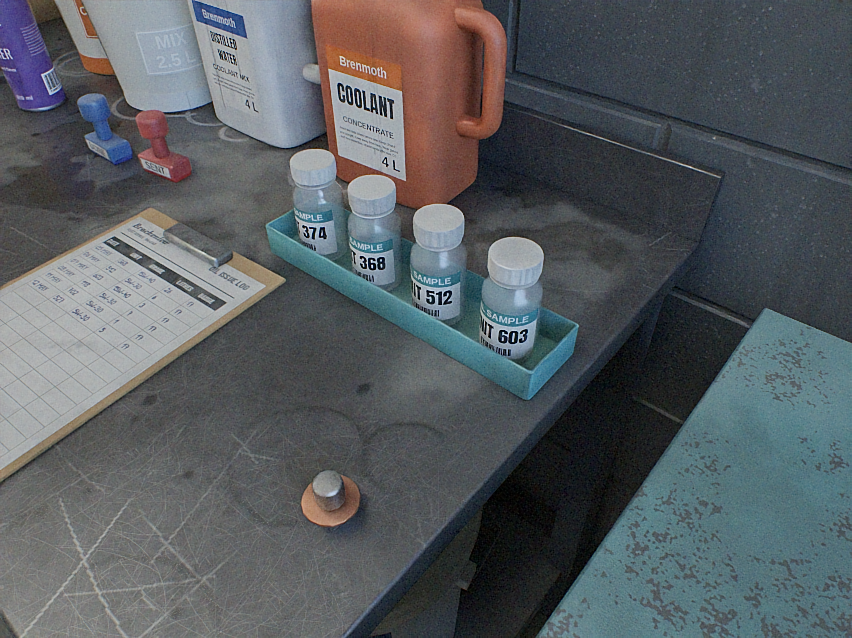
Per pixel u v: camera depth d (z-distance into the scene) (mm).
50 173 823
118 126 917
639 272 659
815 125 593
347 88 696
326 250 659
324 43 682
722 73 621
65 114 948
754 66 600
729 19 593
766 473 445
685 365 842
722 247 719
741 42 596
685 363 840
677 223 698
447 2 617
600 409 851
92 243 702
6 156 858
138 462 498
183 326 603
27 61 909
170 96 927
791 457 454
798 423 476
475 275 605
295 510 466
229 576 430
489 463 493
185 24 882
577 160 738
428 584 756
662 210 702
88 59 1037
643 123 701
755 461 452
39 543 450
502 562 1168
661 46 645
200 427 522
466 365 565
